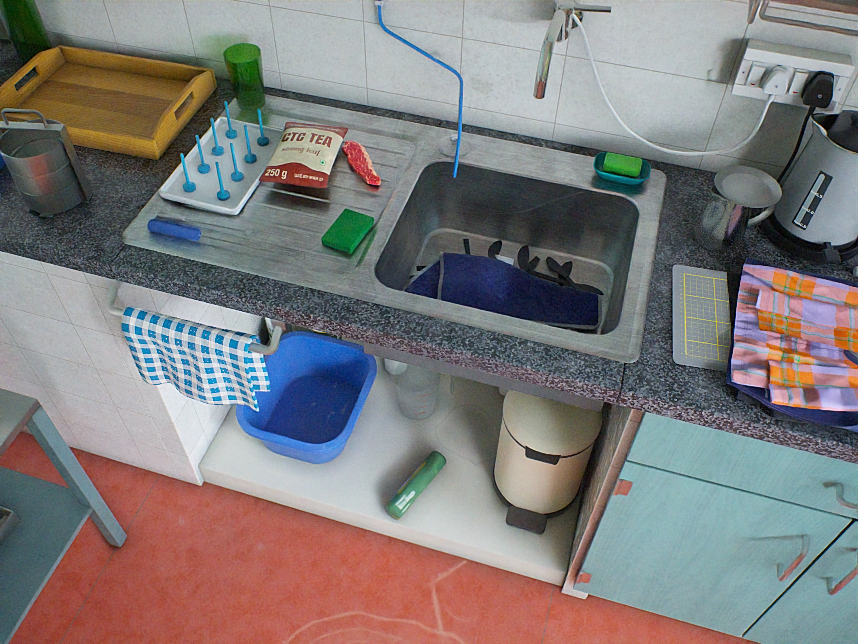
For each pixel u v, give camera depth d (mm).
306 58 1595
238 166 1486
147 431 1839
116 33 1692
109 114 1586
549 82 1472
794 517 1285
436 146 1541
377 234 1370
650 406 1165
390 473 1936
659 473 1305
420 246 1588
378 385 2113
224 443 1985
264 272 1302
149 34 1667
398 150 1541
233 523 1926
